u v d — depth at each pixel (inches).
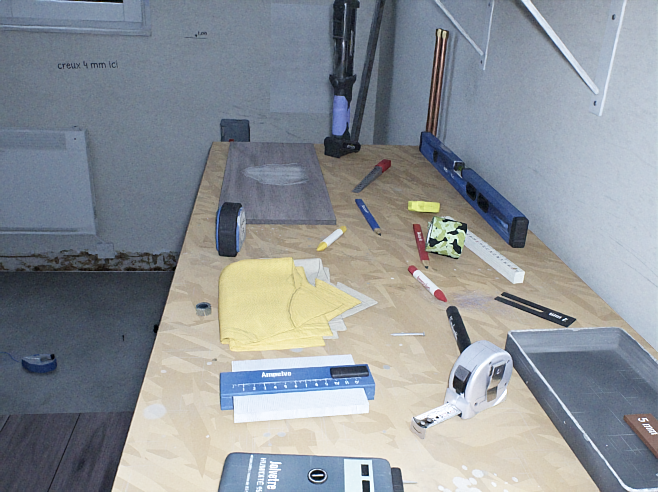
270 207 42.77
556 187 39.74
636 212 31.26
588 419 23.61
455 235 35.75
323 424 22.82
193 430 22.20
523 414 23.89
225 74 98.51
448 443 22.19
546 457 21.76
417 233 39.79
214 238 38.25
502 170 48.64
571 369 26.66
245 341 27.00
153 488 19.64
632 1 31.63
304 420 22.98
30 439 69.61
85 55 95.32
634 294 31.42
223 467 19.44
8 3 93.74
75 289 103.50
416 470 20.89
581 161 36.64
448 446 22.05
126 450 21.13
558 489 20.40
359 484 18.75
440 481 20.48
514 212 39.27
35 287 103.32
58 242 106.87
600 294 34.56
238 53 97.44
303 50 98.19
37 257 107.54
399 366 26.48
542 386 24.08
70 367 83.45
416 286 33.50
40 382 80.16
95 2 94.98
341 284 33.09
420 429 22.30
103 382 80.71
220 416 22.97
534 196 42.93
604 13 34.22
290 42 97.51
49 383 80.06
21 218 101.12
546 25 32.68
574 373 26.39
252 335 27.40
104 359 85.46
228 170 50.29
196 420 22.70
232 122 80.33
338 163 54.97
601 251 34.47
